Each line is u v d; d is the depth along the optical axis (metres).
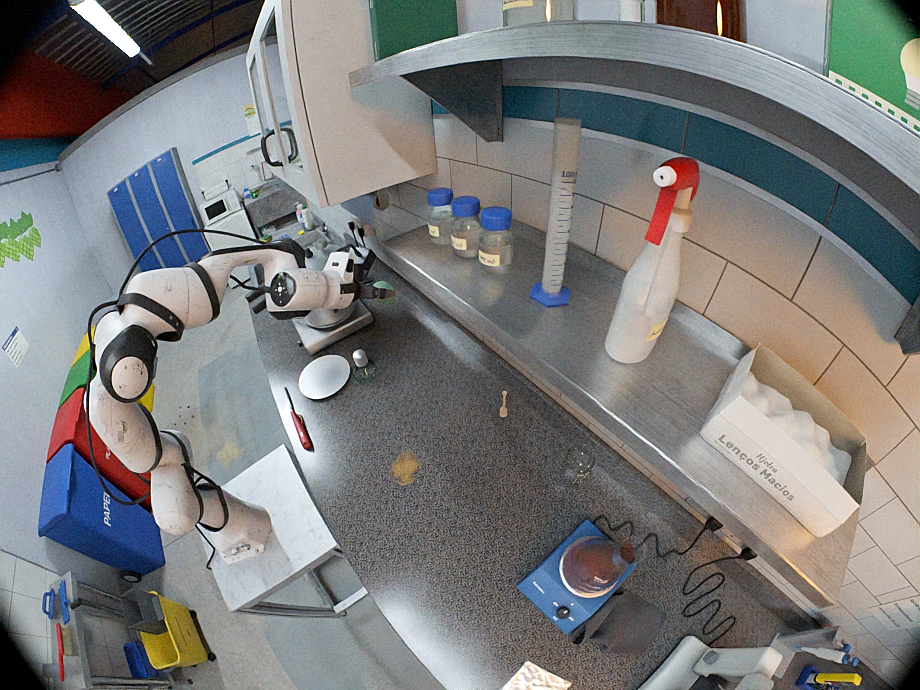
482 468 0.762
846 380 0.205
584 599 0.478
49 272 0.902
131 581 0.799
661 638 0.412
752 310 0.309
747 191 0.246
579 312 0.431
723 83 0.191
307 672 0.828
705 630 0.390
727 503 0.225
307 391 0.936
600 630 0.449
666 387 0.332
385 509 0.691
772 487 0.212
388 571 0.584
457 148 0.608
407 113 0.564
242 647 0.835
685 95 0.239
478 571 0.584
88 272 1.674
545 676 0.399
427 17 0.327
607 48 0.131
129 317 0.292
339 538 0.634
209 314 0.431
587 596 0.478
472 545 0.627
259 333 1.177
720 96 0.205
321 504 0.694
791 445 0.189
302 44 0.340
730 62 0.081
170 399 2.023
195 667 0.601
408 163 0.642
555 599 0.494
